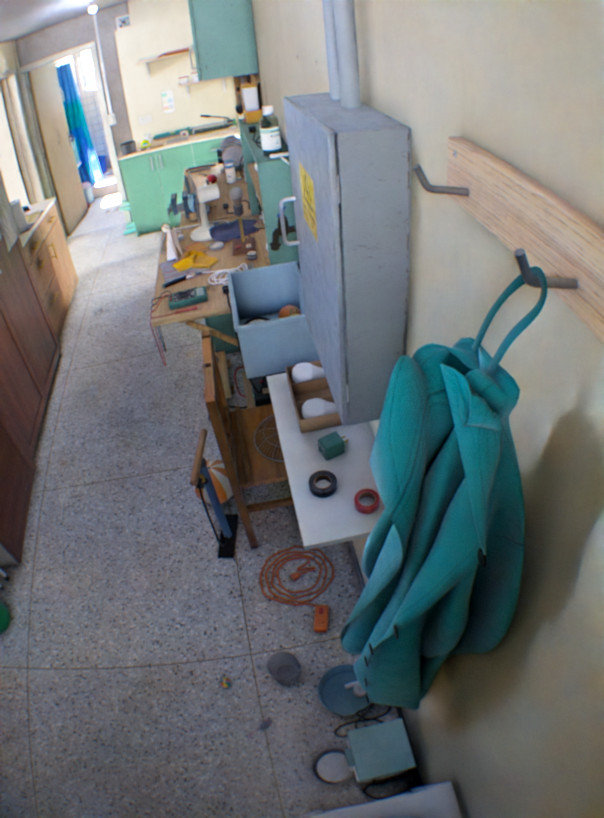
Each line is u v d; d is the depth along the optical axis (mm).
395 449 405
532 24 267
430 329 689
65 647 1719
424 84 493
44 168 4223
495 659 603
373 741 1156
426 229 619
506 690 564
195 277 2009
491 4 302
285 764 1371
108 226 4914
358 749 1141
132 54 3637
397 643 584
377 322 775
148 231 4576
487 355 345
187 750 1414
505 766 558
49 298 3159
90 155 5394
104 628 1797
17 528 2086
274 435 1868
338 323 764
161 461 2463
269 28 1443
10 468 2164
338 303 739
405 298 755
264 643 1745
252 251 2079
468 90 405
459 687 782
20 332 2527
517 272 423
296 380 1315
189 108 4163
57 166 4474
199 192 2142
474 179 426
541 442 438
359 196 630
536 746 460
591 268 292
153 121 4168
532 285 307
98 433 2641
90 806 1184
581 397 360
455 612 494
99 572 2000
